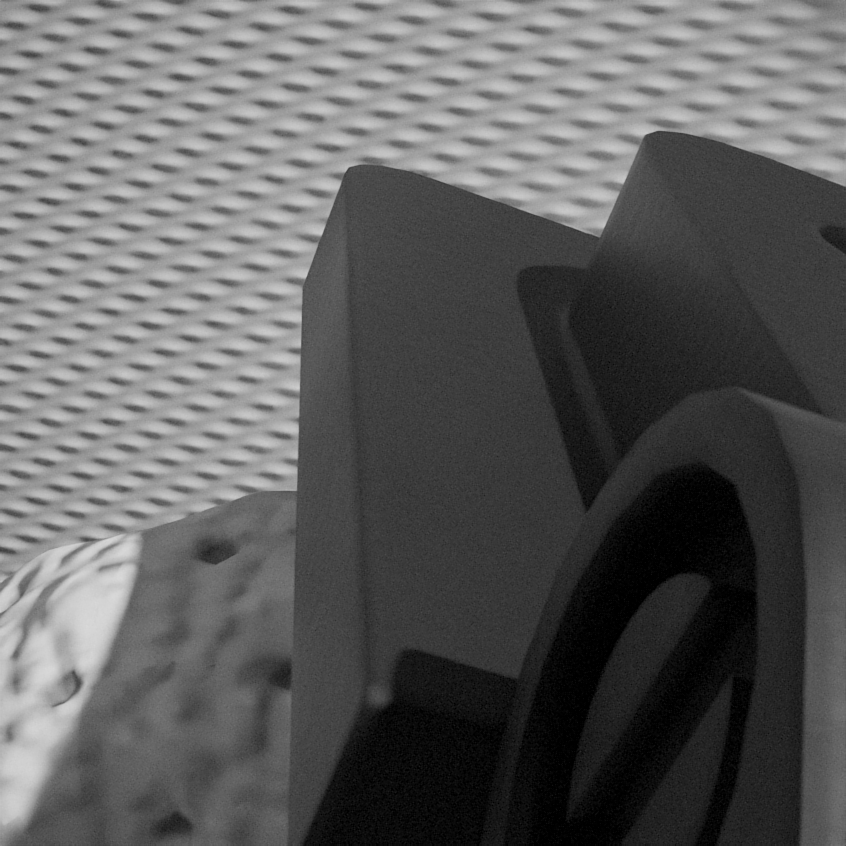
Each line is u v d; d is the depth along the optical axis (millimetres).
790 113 140
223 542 64
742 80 141
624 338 51
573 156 145
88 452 163
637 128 144
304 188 152
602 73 143
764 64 140
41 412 163
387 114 148
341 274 57
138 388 160
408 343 51
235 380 158
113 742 58
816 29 138
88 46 152
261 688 57
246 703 57
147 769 57
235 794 57
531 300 60
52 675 60
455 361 52
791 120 141
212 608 60
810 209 56
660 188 53
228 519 65
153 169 154
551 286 62
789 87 140
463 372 51
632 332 51
